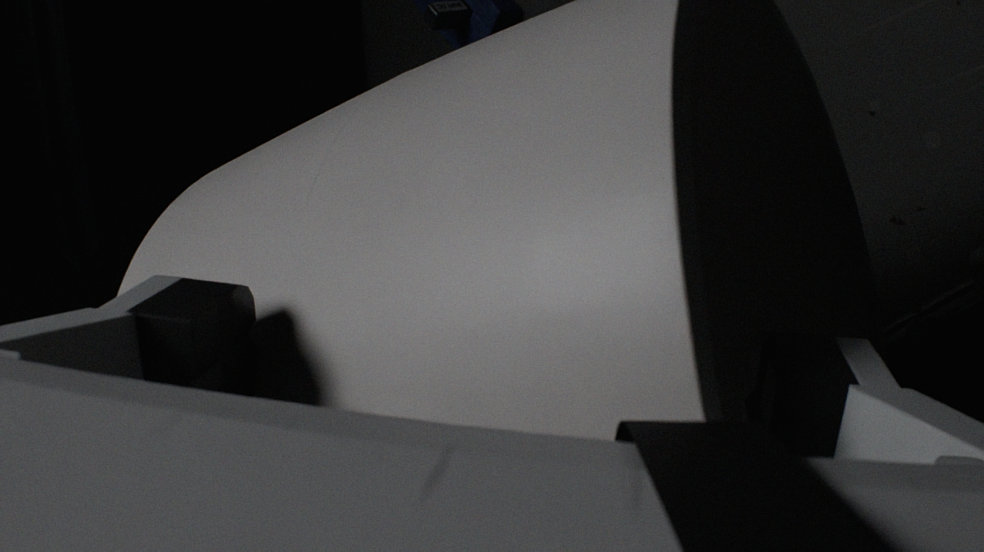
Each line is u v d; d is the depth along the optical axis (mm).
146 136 352
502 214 92
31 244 569
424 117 112
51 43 319
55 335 86
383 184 108
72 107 325
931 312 214
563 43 103
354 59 431
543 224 88
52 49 320
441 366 93
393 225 103
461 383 91
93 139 334
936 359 231
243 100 381
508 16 324
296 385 107
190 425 52
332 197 114
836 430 84
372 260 103
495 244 92
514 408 87
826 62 234
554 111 94
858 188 238
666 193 80
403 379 96
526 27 117
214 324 100
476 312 91
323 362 105
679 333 77
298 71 397
